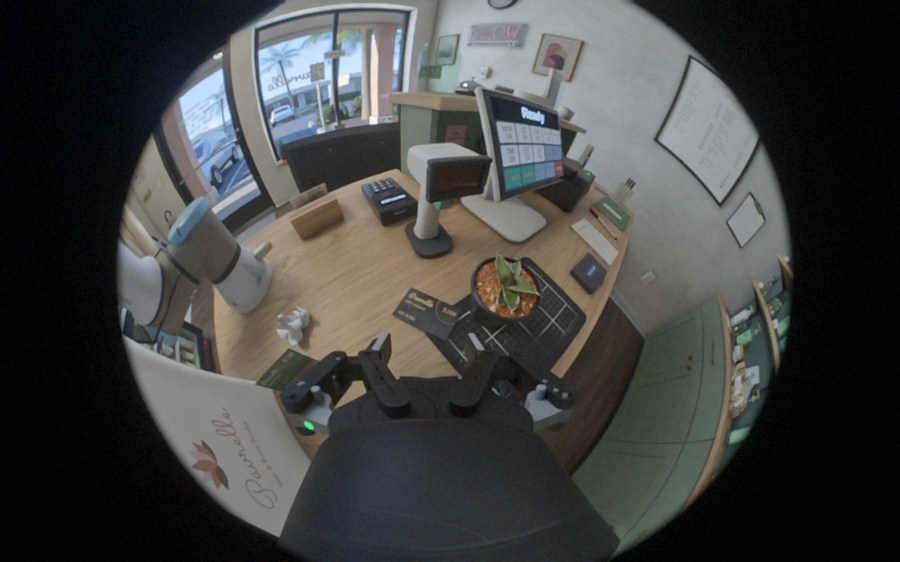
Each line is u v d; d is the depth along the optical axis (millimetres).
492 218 383
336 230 331
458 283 301
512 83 885
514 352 116
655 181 624
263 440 74
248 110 458
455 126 430
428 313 263
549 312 289
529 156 257
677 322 721
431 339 244
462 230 369
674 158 430
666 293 840
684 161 377
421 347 239
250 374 154
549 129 266
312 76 687
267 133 835
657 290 906
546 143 275
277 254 280
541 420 59
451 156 159
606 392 844
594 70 426
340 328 234
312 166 1030
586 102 650
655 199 683
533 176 283
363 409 57
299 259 283
